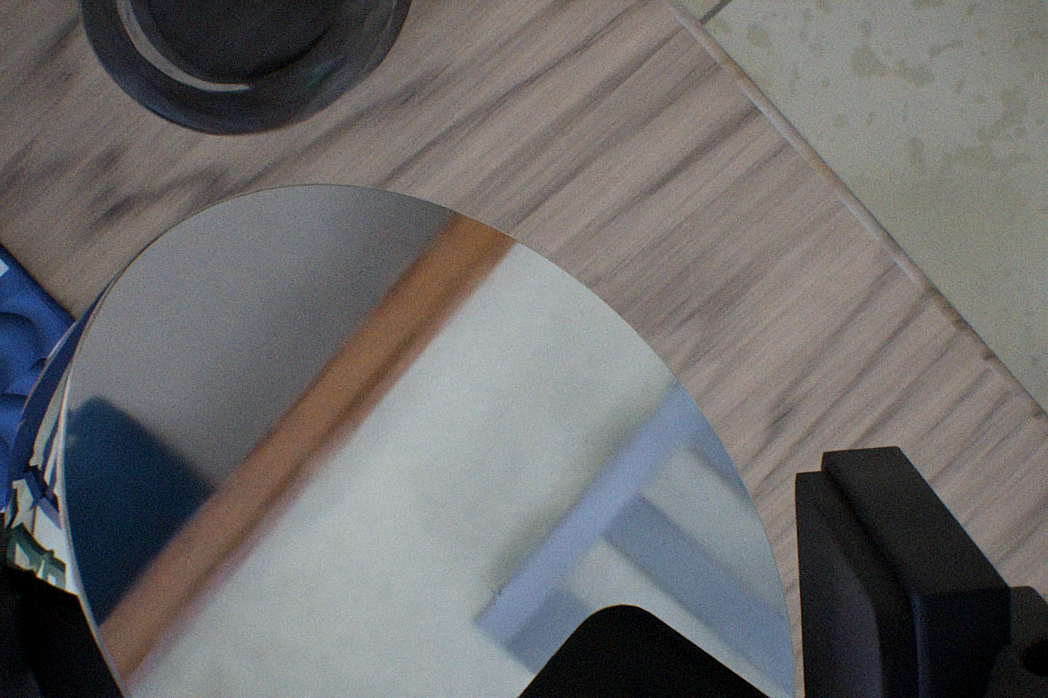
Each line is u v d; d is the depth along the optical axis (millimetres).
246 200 165
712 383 502
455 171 492
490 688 156
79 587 141
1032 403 507
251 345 159
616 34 489
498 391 170
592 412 174
